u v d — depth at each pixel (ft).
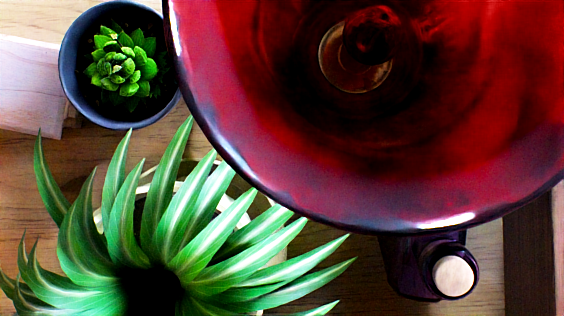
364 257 1.592
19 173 1.637
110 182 1.072
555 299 1.183
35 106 1.405
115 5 1.324
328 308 1.202
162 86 1.375
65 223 1.024
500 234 1.561
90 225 1.012
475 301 1.582
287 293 1.112
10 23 1.599
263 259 1.067
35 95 1.403
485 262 1.570
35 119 1.408
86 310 1.057
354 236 1.588
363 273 1.596
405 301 1.595
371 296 1.600
